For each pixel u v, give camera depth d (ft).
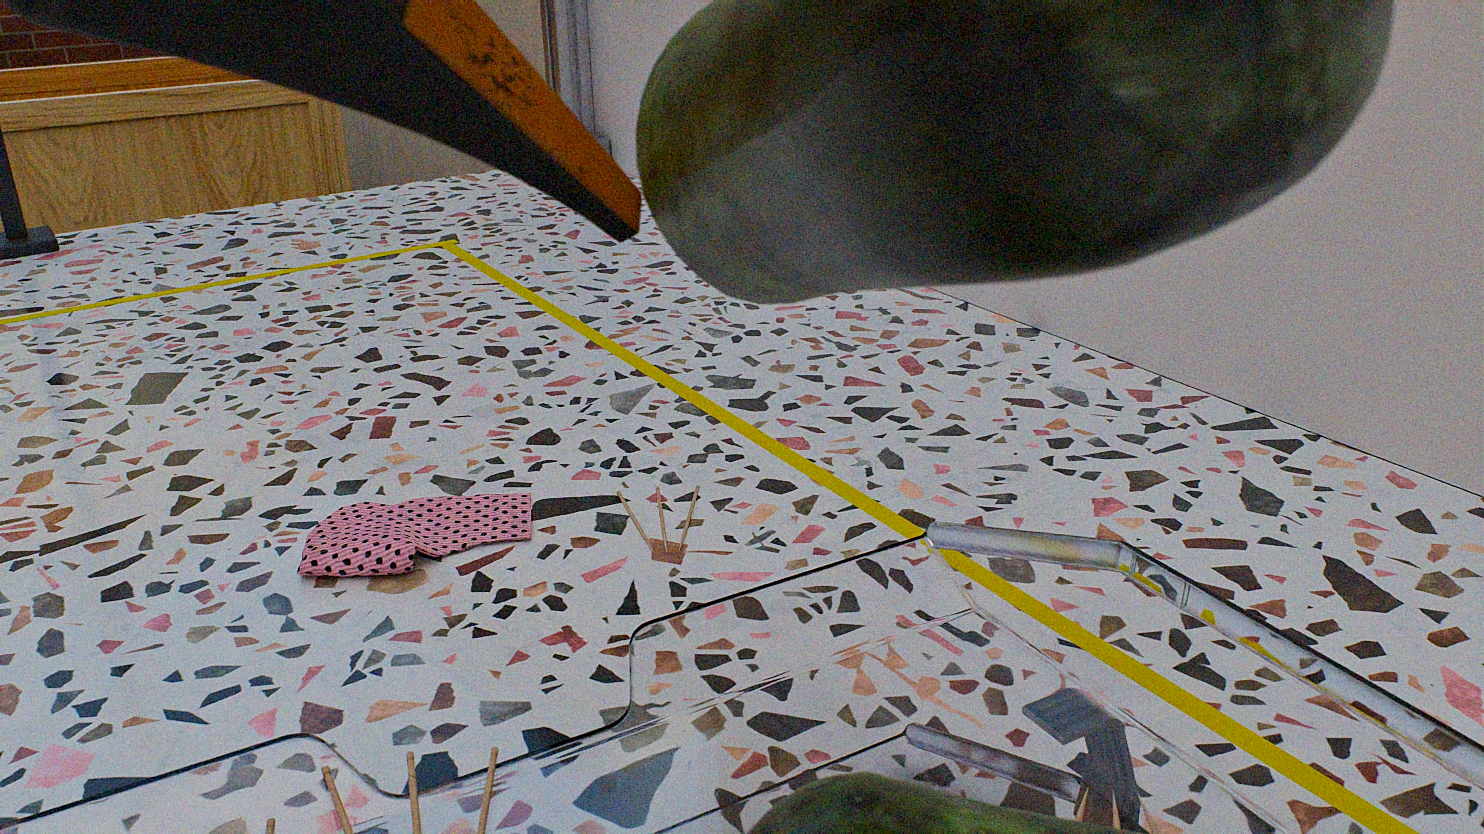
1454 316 2.200
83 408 2.720
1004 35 0.344
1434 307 2.226
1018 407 2.636
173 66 7.386
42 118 6.072
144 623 1.935
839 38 0.391
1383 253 2.282
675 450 2.472
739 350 2.973
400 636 1.890
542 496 2.302
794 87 0.432
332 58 0.584
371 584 2.029
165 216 6.516
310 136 6.733
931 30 0.356
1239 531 2.138
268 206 4.332
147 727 1.699
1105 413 2.600
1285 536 2.120
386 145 13.617
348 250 3.813
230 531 2.200
